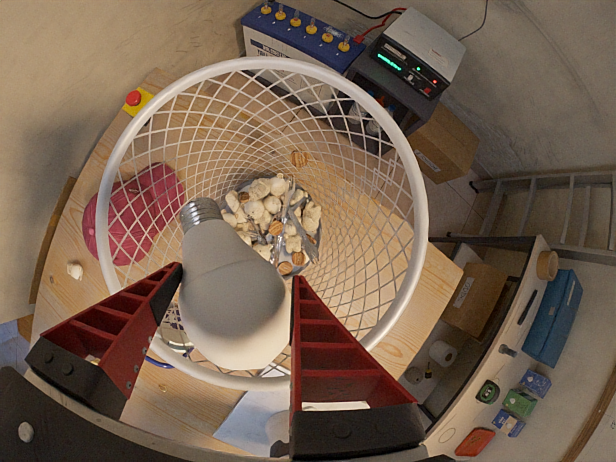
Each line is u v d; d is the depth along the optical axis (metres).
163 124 0.495
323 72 0.187
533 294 0.555
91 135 0.605
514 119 0.826
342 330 0.082
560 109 0.564
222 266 0.103
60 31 0.239
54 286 0.441
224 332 0.091
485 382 0.532
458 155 1.058
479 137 1.113
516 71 0.611
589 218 0.613
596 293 0.463
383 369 0.065
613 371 0.236
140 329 0.072
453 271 0.574
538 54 0.463
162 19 0.528
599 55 0.230
